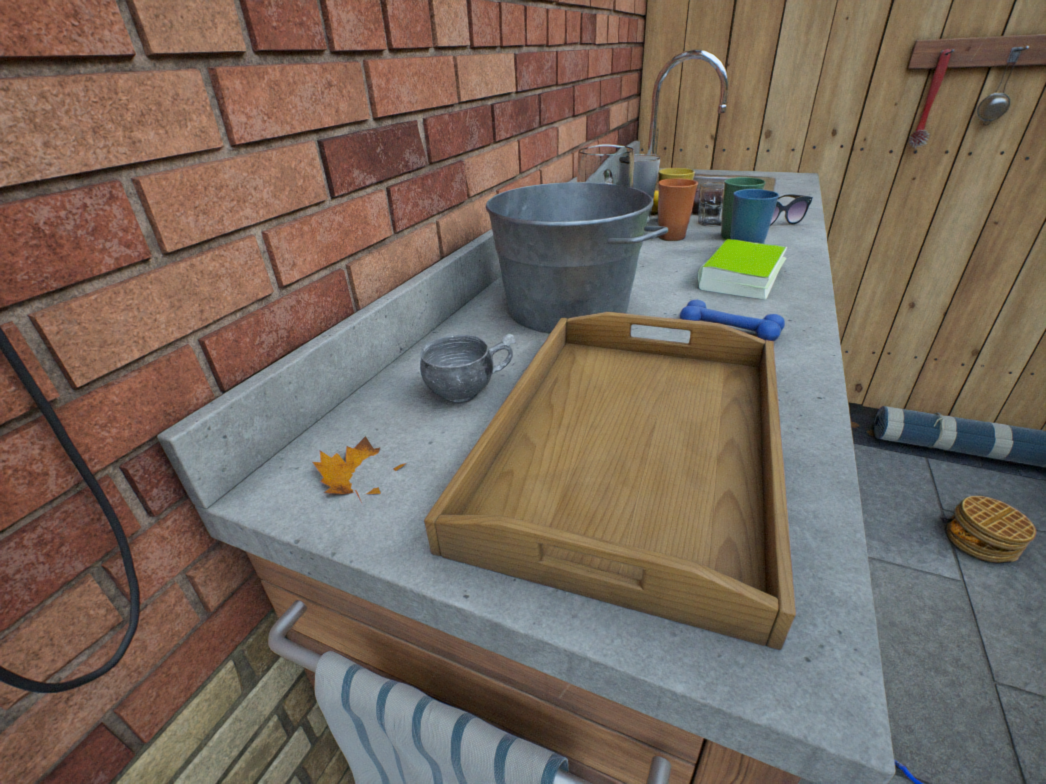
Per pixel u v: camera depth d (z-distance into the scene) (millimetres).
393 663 603
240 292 549
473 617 424
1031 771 1087
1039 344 1765
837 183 1761
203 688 606
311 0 561
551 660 409
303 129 582
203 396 532
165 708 561
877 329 1944
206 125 484
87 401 437
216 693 619
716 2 1644
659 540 461
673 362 719
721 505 493
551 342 708
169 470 513
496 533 422
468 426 631
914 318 1875
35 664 440
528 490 521
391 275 773
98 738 499
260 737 704
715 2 1645
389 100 698
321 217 630
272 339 598
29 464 408
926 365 1939
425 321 831
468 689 558
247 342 568
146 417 483
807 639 389
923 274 1795
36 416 412
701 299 914
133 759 542
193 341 519
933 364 1928
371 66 658
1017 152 1544
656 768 421
